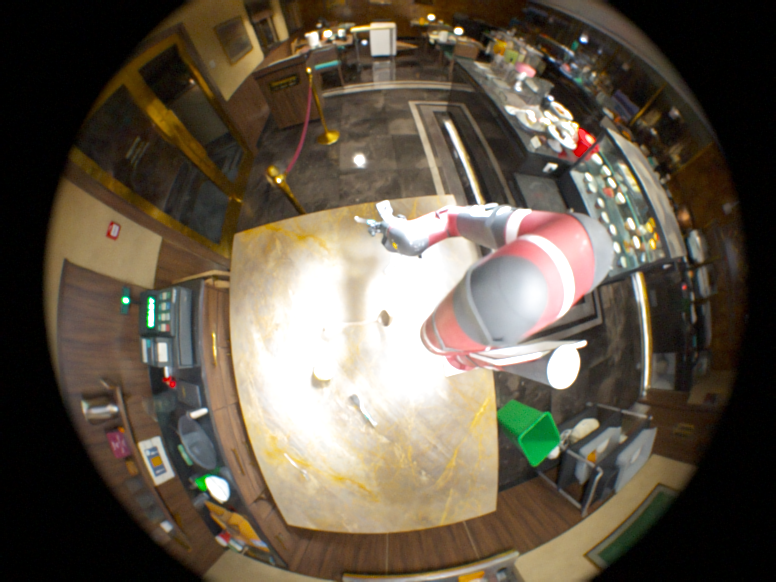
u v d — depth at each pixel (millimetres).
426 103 2287
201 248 1269
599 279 180
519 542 521
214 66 768
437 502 704
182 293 697
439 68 2657
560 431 1278
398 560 598
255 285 944
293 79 1436
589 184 973
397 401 841
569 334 1628
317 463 756
